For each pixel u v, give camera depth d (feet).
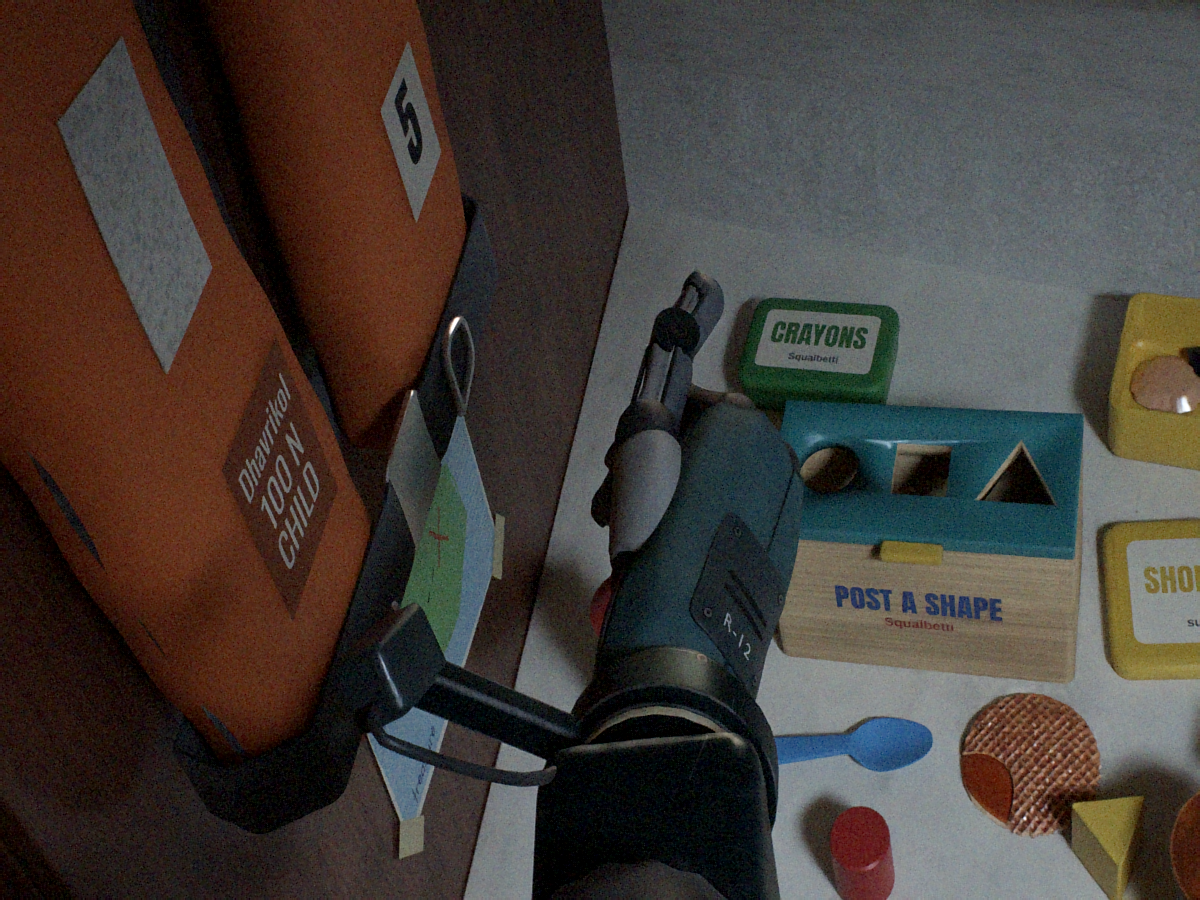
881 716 3.436
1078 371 3.872
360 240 2.380
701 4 4.196
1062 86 3.808
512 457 3.698
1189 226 3.809
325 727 2.187
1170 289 3.901
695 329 1.776
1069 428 3.280
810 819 3.330
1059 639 3.283
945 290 4.134
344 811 2.865
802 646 3.535
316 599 2.176
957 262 4.163
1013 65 3.844
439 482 3.267
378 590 2.348
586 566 3.869
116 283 1.721
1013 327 4.005
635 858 1.349
